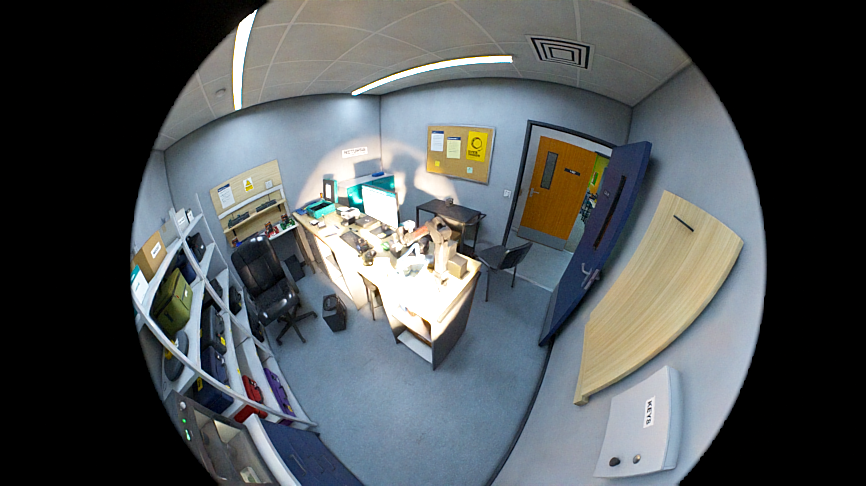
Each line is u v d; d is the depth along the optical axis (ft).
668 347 0.903
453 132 6.660
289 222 5.904
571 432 1.713
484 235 8.644
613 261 3.393
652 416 0.511
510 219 7.438
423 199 9.630
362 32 1.484
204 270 1.855
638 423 0.610
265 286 4.481
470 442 3.328
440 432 3.539
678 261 0.992
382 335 5.787
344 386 4.184
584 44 1.093
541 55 2.165
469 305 5.138
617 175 3.147
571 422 1.915
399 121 7.685
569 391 2.685
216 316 1.906
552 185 9.091
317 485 0.969
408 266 3.801
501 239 8.218
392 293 3.450
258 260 4.144
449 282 3.797
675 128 0.848
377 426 3.460
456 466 2.777
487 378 4.852
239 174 3.596
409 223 4.432
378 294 7.221
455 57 3.206
